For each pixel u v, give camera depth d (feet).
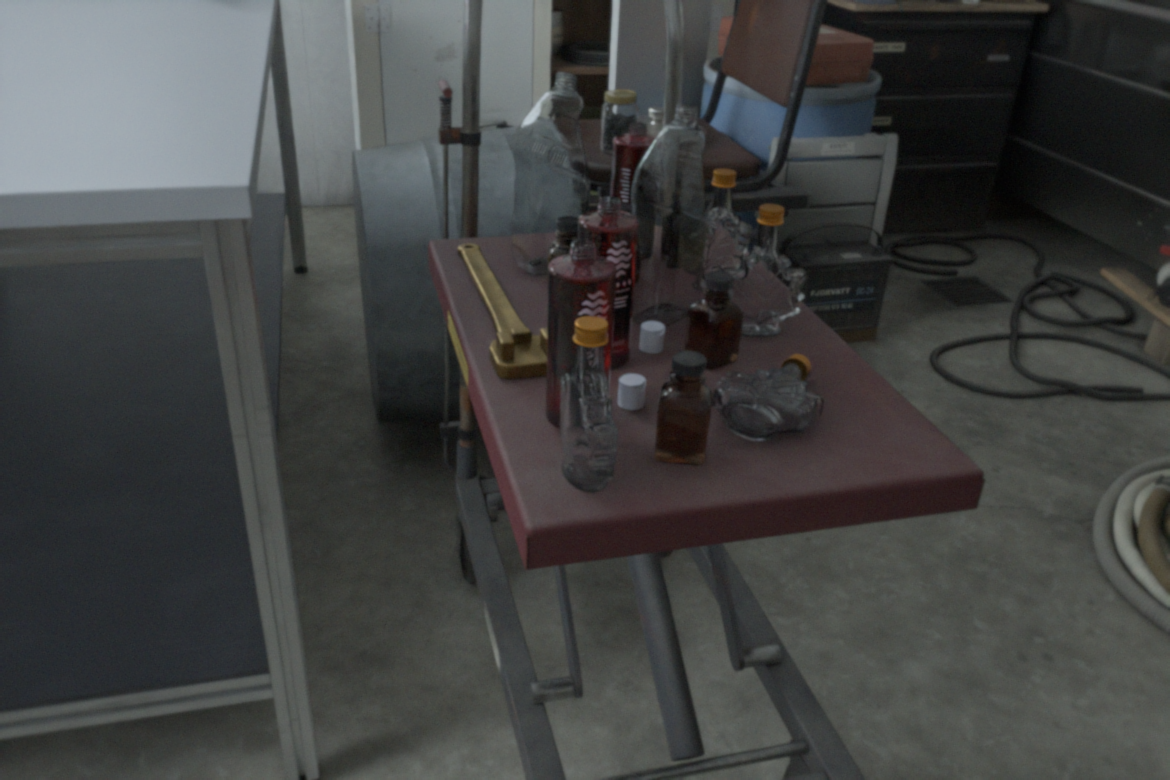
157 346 6.434
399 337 5.921
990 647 5.385
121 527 4.782
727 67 8.153
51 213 2.957
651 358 3.692
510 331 3.744
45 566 4.513
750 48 7.769
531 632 5.350
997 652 5.354
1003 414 7.635
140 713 3.980
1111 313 9.415
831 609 5.604
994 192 11.512
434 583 5.667
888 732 4.839
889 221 10.940
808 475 3.045
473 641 5.273
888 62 10.026
